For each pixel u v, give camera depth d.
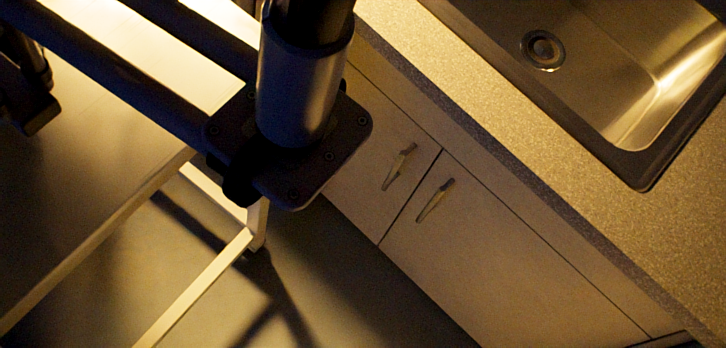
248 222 1.501
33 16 0.323
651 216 0.933
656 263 0.905
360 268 1.767
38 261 0.720
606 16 1.257
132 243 1.678
